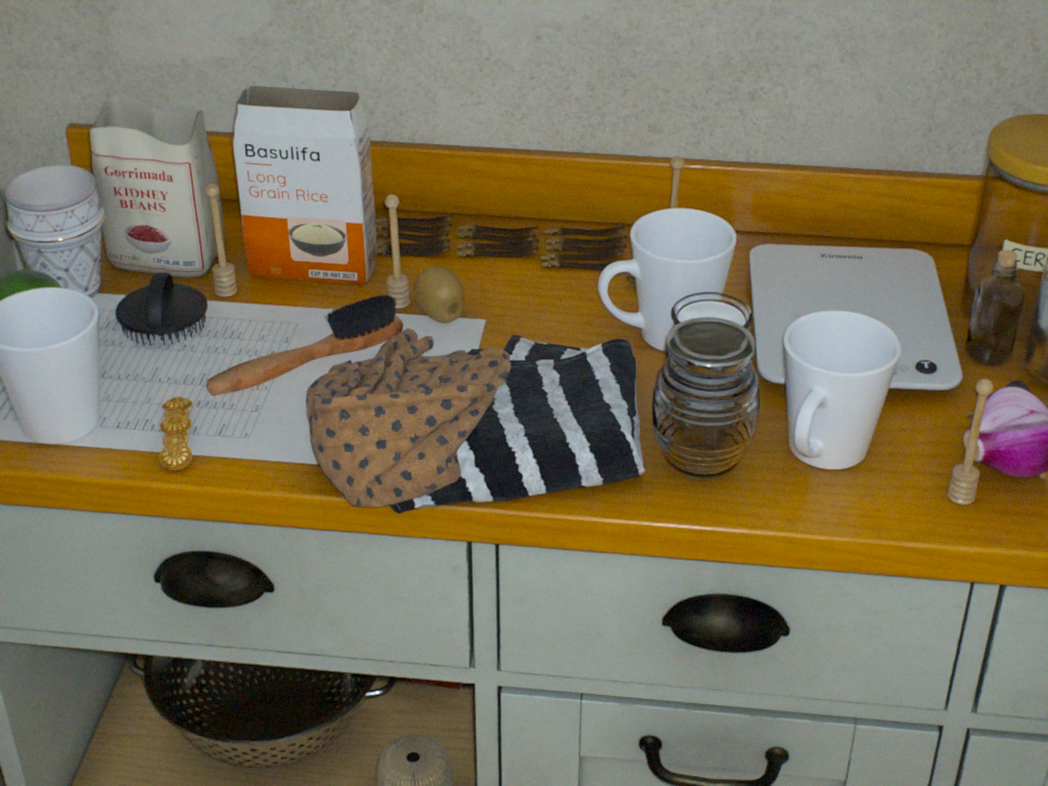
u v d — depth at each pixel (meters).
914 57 1.498
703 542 1.259
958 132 1.536
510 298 1.509
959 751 1.419
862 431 1.282
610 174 1.585
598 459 1.266
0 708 1.538
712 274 1.384
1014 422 1.287
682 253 1.454
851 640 1.354
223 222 1.620
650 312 1.419
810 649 1.366
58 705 1.671
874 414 1.277
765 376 1.383
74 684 1.712
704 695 1.417
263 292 1.517
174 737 1.772
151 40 1.581
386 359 1.357
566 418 1.299
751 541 1.253
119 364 1.422
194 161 1.471
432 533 1.287
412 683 1.837
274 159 1.462
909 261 1.527
